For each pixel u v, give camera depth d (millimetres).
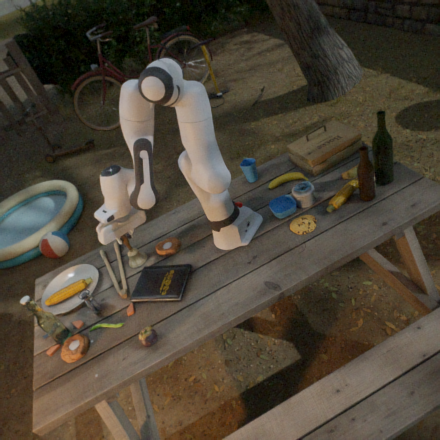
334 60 3427
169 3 5809
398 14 4365
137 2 5590
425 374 1240
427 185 1442
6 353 2461
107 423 1276
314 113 3592
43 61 5535
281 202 1588
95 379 1231
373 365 1309
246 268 1396
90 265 1638
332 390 1287
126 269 1584
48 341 1413
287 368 1845
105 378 1223
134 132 1220
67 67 5683
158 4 5618
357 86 3732
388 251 2183
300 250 1385
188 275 1447
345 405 1241
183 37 4486
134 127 1216
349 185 1497
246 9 6104
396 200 1431
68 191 3472
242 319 1271
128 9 5536
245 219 1492
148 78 1078
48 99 5265
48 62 5542
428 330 1342
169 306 1368
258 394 1794
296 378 1799
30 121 5272
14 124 5214
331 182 1617
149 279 1461
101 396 1197
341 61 3540
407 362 1284
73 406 1182
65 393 1225
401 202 1416
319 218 1478
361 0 4801
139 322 1354
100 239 1418
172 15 5734
